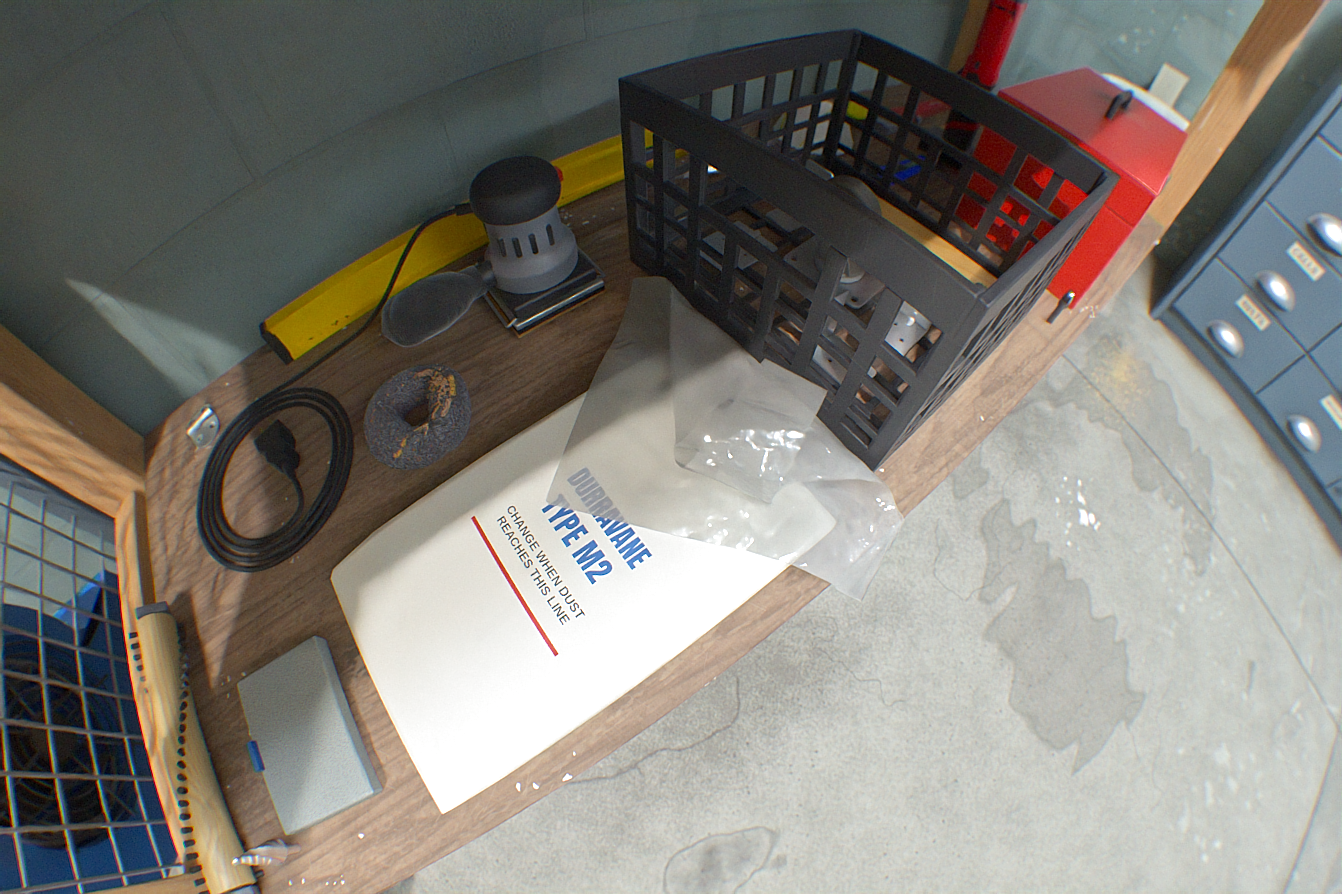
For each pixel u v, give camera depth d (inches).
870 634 22.80
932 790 19.26
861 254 10.76
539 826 19.08
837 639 22.76
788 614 13.89
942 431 16.55
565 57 19.05
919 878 17.40
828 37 16.22
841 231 10.82
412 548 13.76
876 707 21.22
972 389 17.39
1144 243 23.20
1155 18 24.23
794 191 11.18
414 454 15.24
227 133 12.68
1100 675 20.92
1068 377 29.94
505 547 13.72
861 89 31.16
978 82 20.15
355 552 13.96
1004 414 16.89
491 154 21.01
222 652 13.02
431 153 19.12
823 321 13.32
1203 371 30.90
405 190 19.70
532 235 16.12
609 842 18.81
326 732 11.59
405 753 12.06
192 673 12.59
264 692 11.96
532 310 18.12
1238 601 21.78
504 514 14.14
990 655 21.97
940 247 19.57
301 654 12.56
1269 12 10.74
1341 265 15.97
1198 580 22.76
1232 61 14.17
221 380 18.27
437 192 20.82
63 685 11.14
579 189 22.47
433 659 12.40
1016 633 22.38
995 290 8.96
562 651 12.49
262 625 13.52
